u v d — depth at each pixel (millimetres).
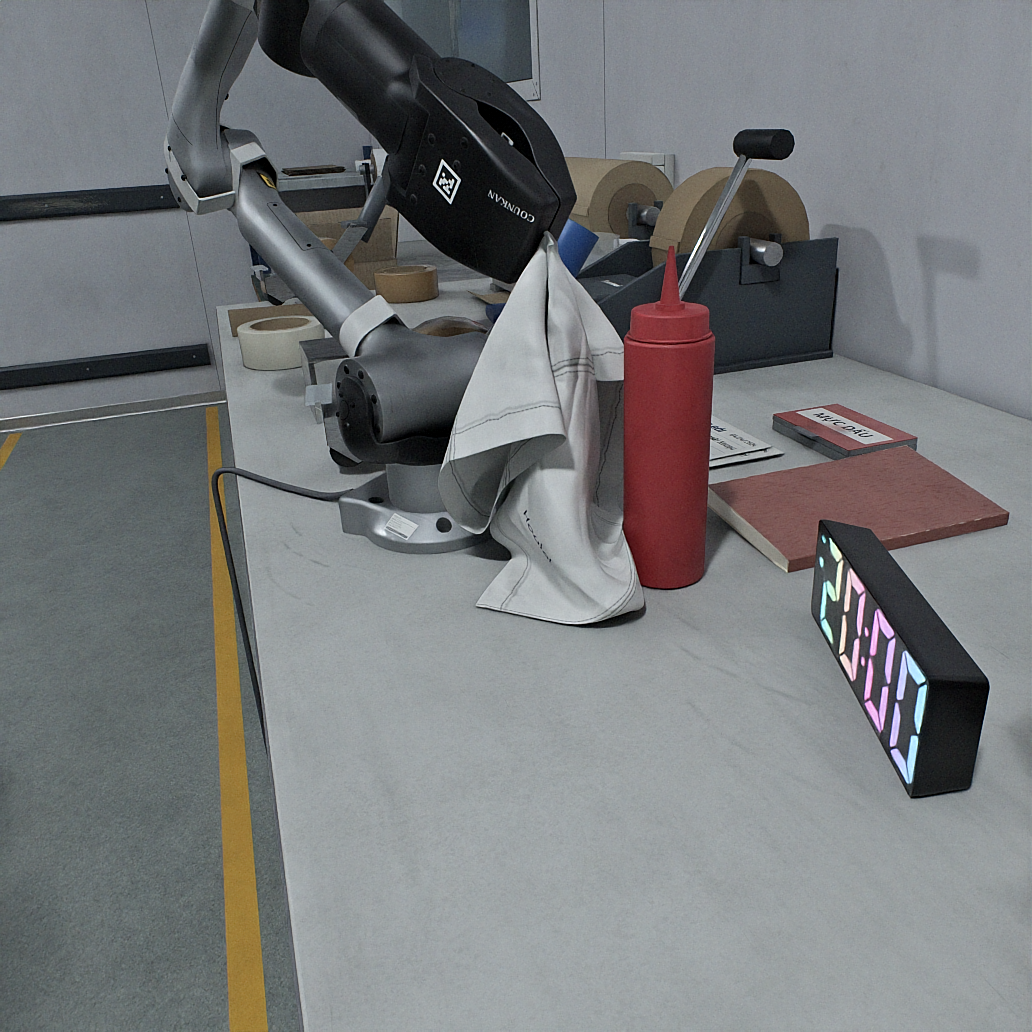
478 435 535
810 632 514
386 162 578
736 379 995
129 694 1909
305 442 871
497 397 530
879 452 702
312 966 326
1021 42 777
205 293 3752
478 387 541
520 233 523
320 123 3650
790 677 475
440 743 439
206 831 1522
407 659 509
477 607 560
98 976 1269
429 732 447
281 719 464
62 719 1838
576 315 545
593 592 522
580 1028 299
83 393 3747
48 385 3693
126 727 1802
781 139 866
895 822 376
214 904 1377
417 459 621
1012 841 363
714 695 463
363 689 484
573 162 1400
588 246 749
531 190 506
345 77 562
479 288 1613
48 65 3292
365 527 659
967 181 858
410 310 1457
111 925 1350
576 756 425
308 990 317
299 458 830
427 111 520
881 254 986
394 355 605
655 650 505
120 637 2129
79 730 1801
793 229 1024
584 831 380
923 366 956
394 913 346
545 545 541
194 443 3439
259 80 3524
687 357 506
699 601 552
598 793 401
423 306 1483
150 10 3328
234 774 1652
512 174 504
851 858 359
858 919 333
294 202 3729
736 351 1024
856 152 996
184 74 750
